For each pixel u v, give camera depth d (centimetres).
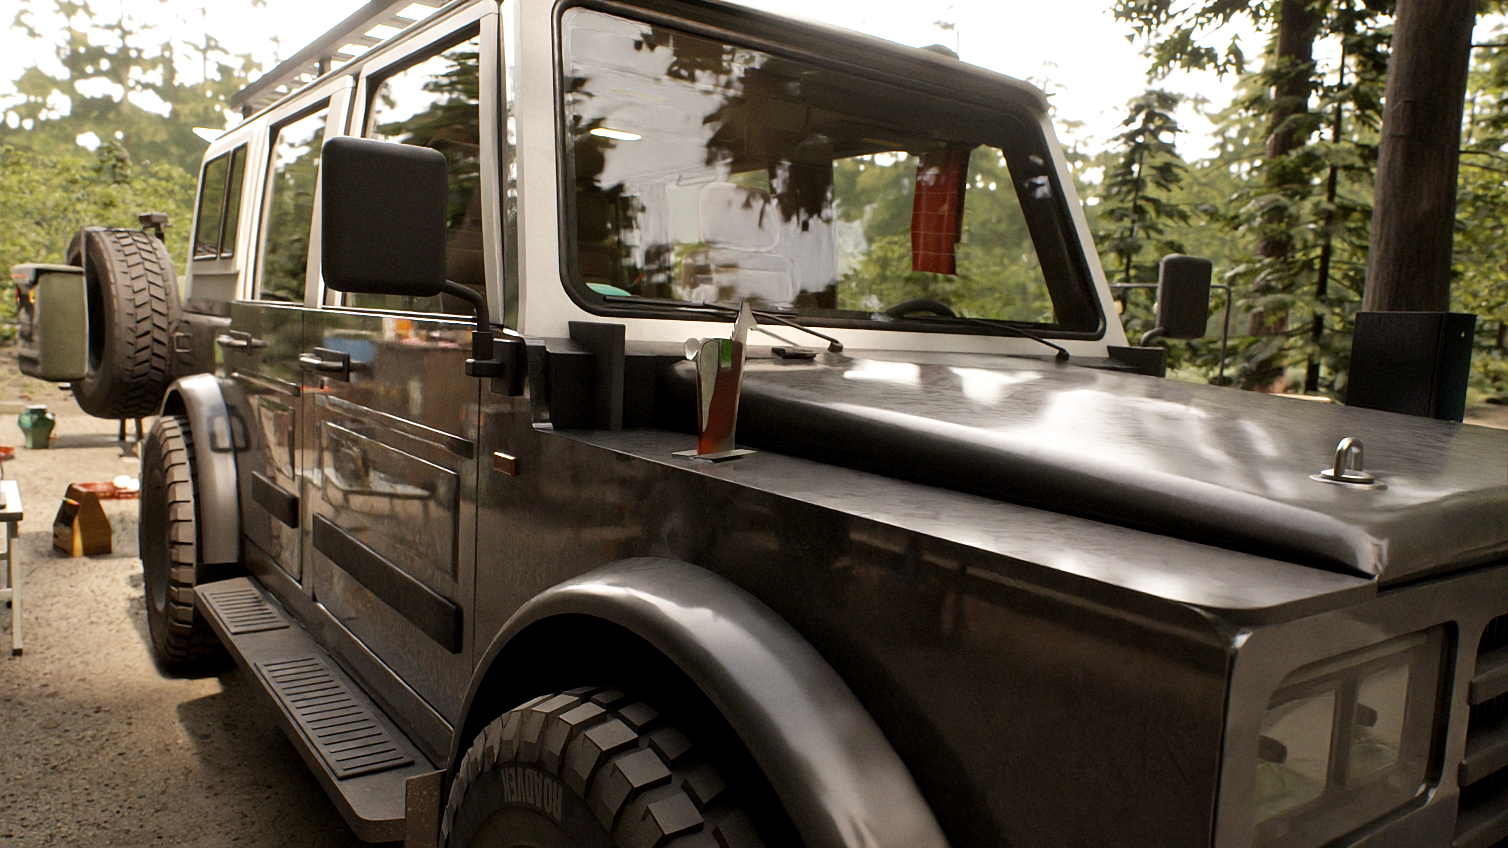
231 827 243.1
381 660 206.0
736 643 97.3
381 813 164.4
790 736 88.3
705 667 95.6
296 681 216.7
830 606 95.1
